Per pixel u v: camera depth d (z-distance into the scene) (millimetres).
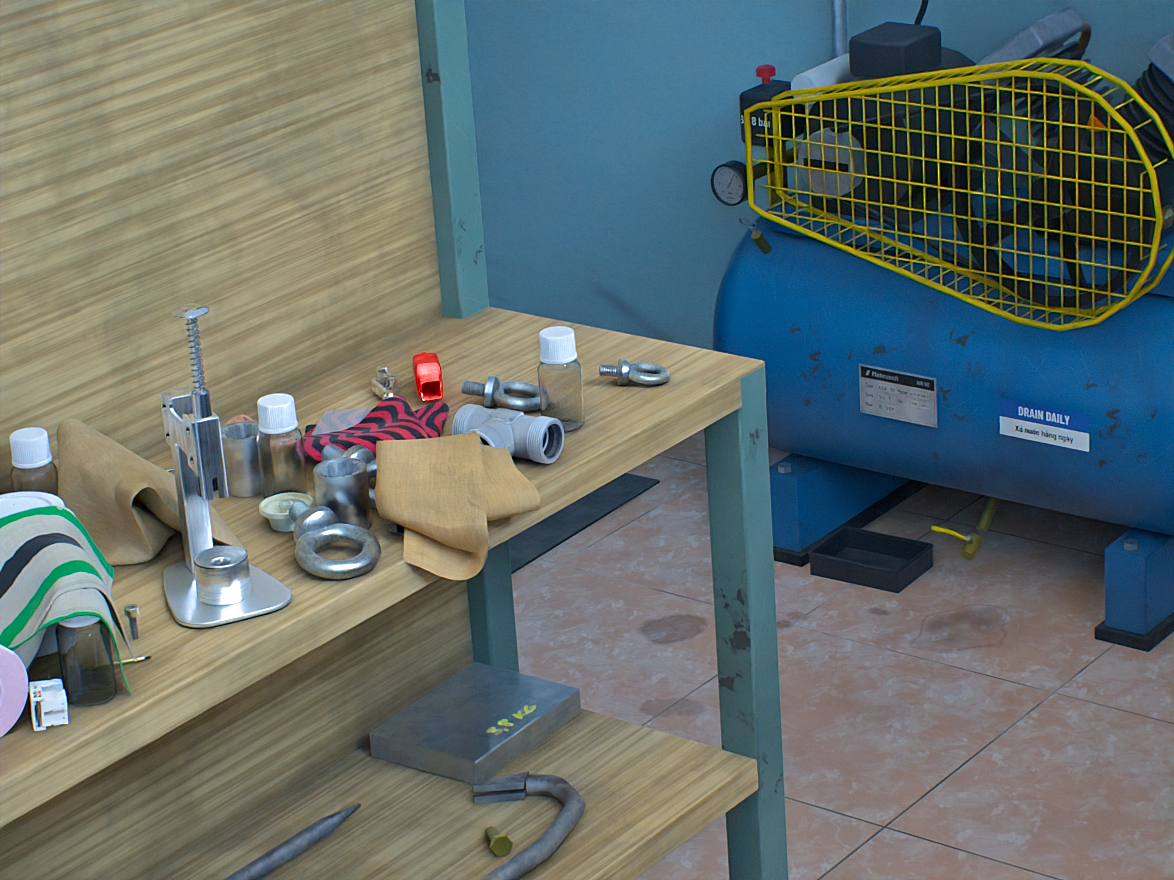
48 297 2272
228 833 2537
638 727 2668
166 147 2343
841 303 3980
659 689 3844
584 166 4677
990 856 3395
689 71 4485
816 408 4034
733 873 2664
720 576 2553
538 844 2450
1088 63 3658
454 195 2602
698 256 4595
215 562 2110
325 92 2478
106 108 2284
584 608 4089
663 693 3832
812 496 4172
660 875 3405
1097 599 4006
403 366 2538
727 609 2561
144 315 2357
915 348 3906
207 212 2392
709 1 4417
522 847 2481
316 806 2571
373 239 2560
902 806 3516
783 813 2649
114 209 2310
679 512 4376
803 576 4138
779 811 2643
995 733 3670
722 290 4111
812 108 3975
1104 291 3700
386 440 2332
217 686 2023
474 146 2611
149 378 2374
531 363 2524
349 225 2532
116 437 2356
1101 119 3620
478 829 2515
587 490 2324
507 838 2468
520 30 4665
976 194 4049
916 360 3905
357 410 2440
